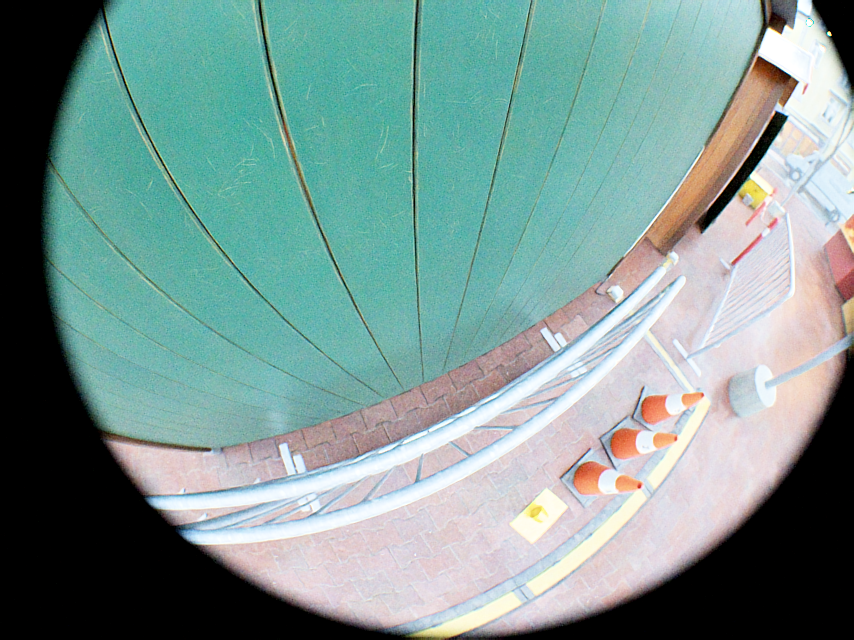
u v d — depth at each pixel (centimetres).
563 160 42.6
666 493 83.8
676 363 152.7
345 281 36.5
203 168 16.0
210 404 43.0
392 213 31.9
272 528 22.7
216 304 25.8
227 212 19.9
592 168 50.3
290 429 98.3
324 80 17.5
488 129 29.9
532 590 50.0
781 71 83.7
